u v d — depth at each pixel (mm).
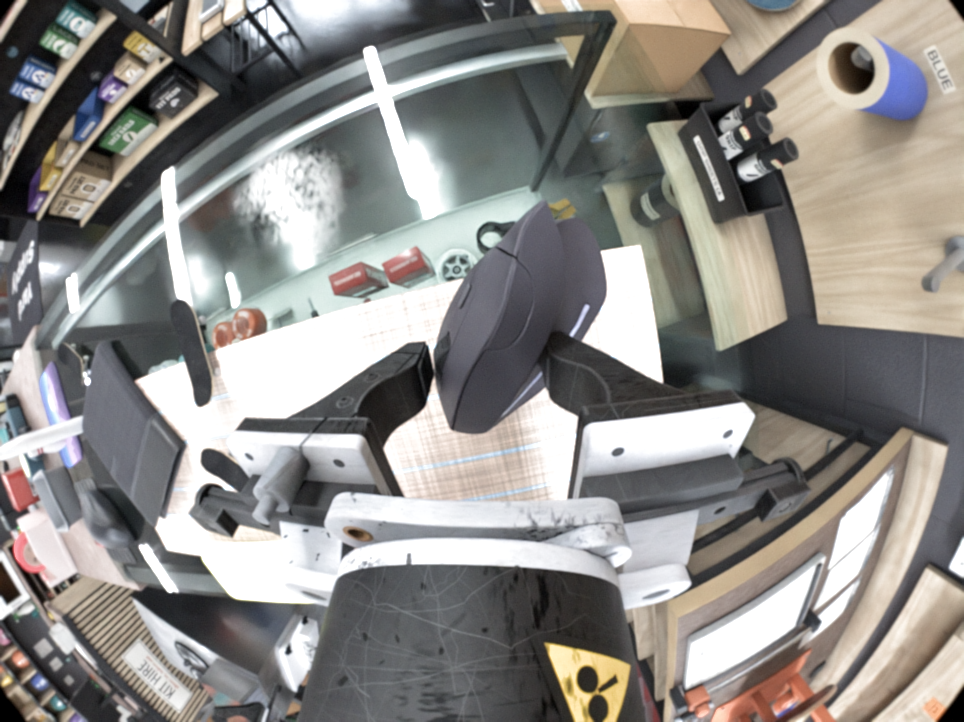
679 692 333
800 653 371
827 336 528
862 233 347
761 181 529
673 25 342
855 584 339
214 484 75
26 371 258
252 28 950
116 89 533
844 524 305
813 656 385
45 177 557
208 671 499
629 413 64
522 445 225
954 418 191
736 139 450
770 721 275
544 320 98
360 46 1000
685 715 367
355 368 218
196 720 642
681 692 357
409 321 214
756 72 419
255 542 236
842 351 487
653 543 54
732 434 60
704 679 330
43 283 1114
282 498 55
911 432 294
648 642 808
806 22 227
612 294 211
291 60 999
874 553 329
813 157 393
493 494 230
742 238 633
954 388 193
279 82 1016
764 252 636
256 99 1025
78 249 1093
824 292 496
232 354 218
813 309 556
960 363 178
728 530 420
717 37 354
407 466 228
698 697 304
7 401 231
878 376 387
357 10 964
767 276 644
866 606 328
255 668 582
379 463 73
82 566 325
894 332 331
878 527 315
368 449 68
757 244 634
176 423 227
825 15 180
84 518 206
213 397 223
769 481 58
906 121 157
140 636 886
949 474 189
